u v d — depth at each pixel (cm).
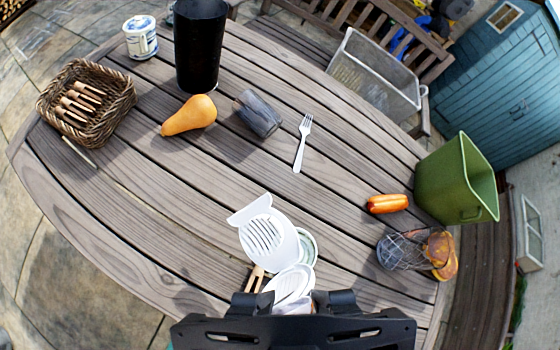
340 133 54.9
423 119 94.3
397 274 45.2
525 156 168.7
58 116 29.0
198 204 36.1
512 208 127.8
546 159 135.4
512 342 78.9
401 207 49.6
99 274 71.8
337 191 47.8
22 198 60.7
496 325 84.0
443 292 48.5
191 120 36.9
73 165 28.9
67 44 99.8
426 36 92.5
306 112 53.4
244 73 51.3
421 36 93.9
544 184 131.4
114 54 40.0
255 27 106.2
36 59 82.6
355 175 52.0
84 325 56.8
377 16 215.8
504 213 134.6
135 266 28.2
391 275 44.5
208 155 40.4
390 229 49.2
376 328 10.4
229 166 41.6
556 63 68.7
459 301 133.6
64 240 68.7
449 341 114.7
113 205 30.1
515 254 106.1
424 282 47.3
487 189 50.1
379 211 47.0
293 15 209.3
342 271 40.7
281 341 9.3
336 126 55.4
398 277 45.0
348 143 54.8
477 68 142.6
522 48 93.5
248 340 11.5
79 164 29.5
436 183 49.1
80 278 66.2
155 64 43.1
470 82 157.7
